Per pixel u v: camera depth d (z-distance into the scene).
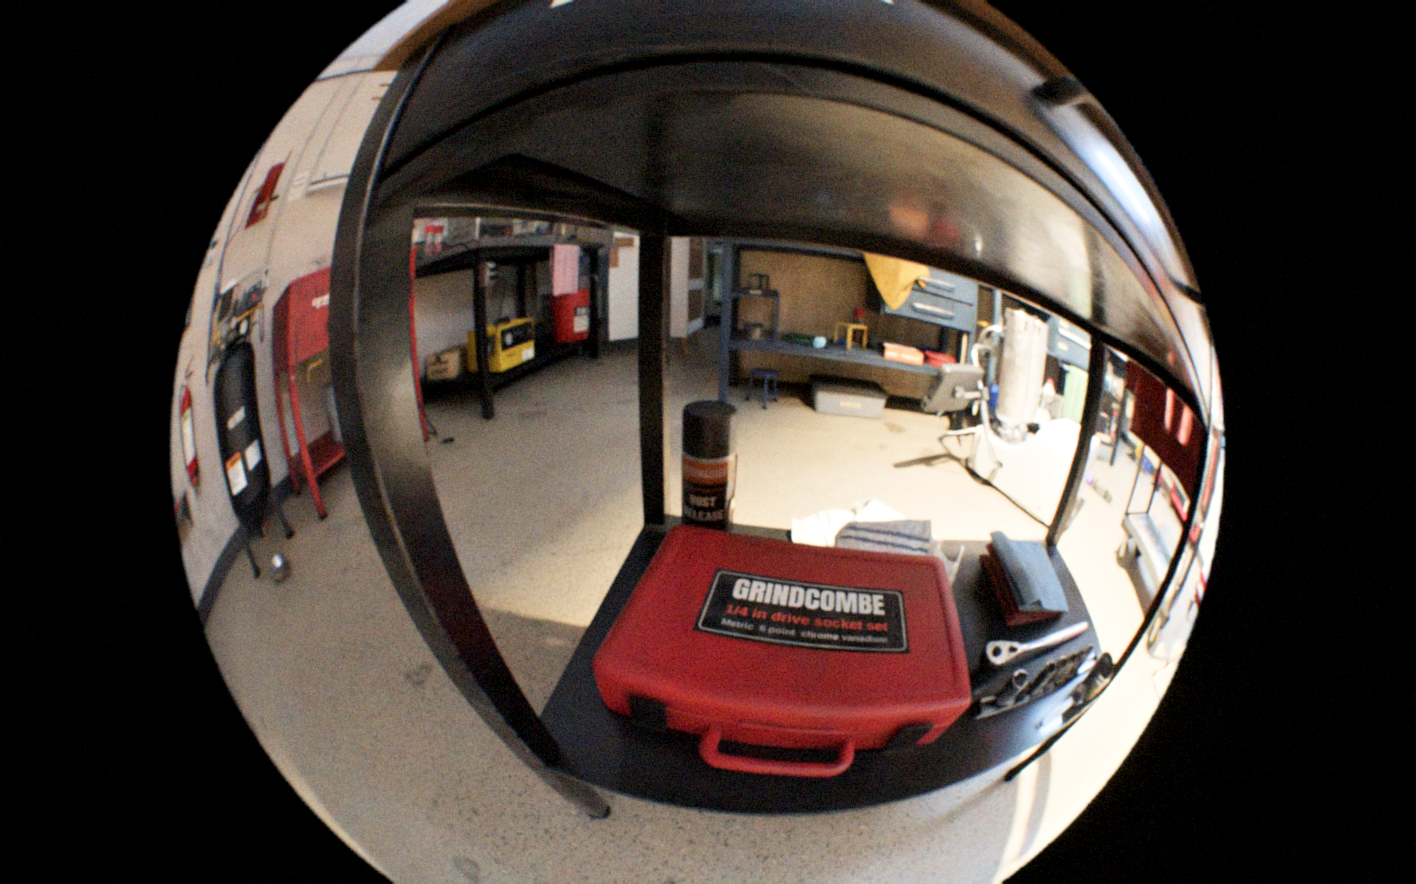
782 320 2.260
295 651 0.343
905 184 0.150
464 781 0.344
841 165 0.148
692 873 0.256
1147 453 1.384
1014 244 0.174
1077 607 0.319
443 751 0.389
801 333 2.266
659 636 0.322
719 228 0.439
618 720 0.305
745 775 0.250
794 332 2.272
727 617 0.345
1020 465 1.133
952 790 0.303
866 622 0.328
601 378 2.529
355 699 0.376
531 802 0.356
